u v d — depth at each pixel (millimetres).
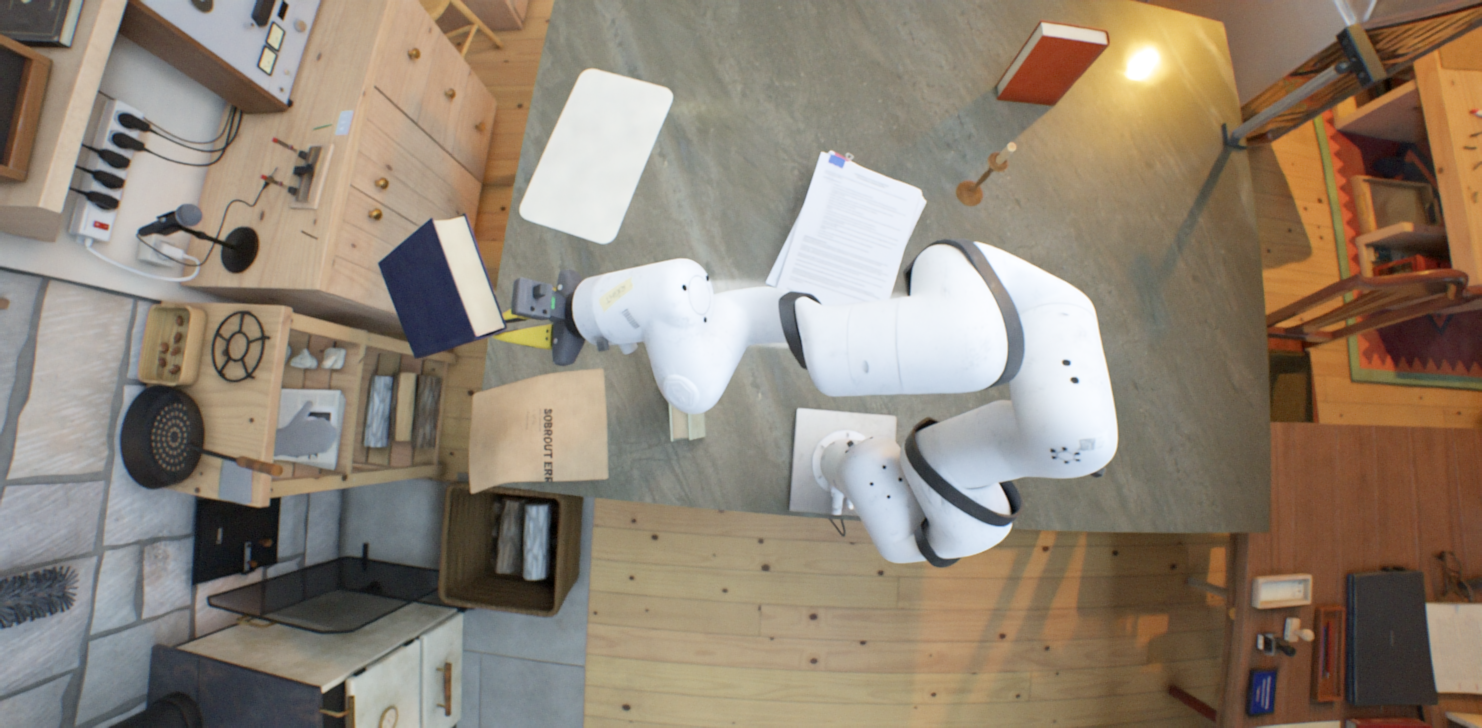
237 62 997
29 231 760
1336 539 1013
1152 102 1055
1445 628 966
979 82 1059
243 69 1015
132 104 949
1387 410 1788
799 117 1049
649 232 1018
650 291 454
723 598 1731
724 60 1068
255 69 1047
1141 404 966
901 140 1041
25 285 815
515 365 985
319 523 1640
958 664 1693
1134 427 960
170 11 833
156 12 807
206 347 1044
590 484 955
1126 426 961
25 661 824
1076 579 1726
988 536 536
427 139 1482
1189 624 1694
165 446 1012
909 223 954
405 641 1290
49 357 849
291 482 1109
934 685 1684
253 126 1163
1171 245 1009
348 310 1368
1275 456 1042
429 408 1708
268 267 1110
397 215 1384
